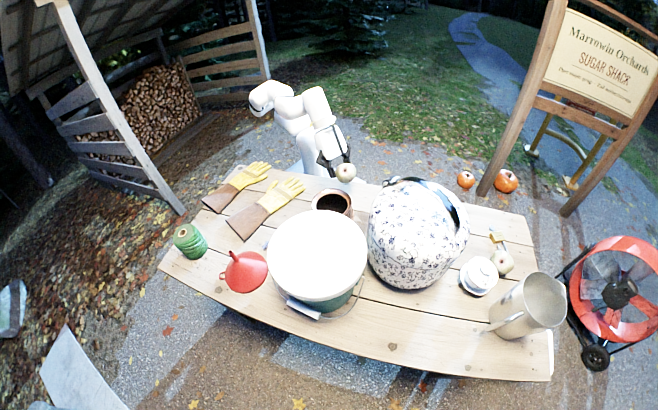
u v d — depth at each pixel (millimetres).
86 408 730
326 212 505
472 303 509
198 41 2532
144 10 1720
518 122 1199
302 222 495
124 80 4032
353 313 534
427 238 410
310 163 1004
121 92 2359
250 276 582
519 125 1210
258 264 612
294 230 482
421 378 968
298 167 1261
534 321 318
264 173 944
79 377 865
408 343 468
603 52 592
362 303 549
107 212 2096
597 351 664
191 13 4659
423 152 2290
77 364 927
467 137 2491
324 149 700
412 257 412
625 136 789
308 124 976
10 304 992
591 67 701
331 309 519
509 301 397
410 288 517
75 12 834
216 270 641
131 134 1262
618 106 726
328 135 694
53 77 1324
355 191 825
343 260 425
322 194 650
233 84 3017
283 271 418
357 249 436
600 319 790
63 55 1261
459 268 583
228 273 593
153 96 2600
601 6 411
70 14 541
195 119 3534
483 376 382
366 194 811
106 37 1588
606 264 754
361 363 1064
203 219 791
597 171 1103
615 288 631
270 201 797
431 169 2094
